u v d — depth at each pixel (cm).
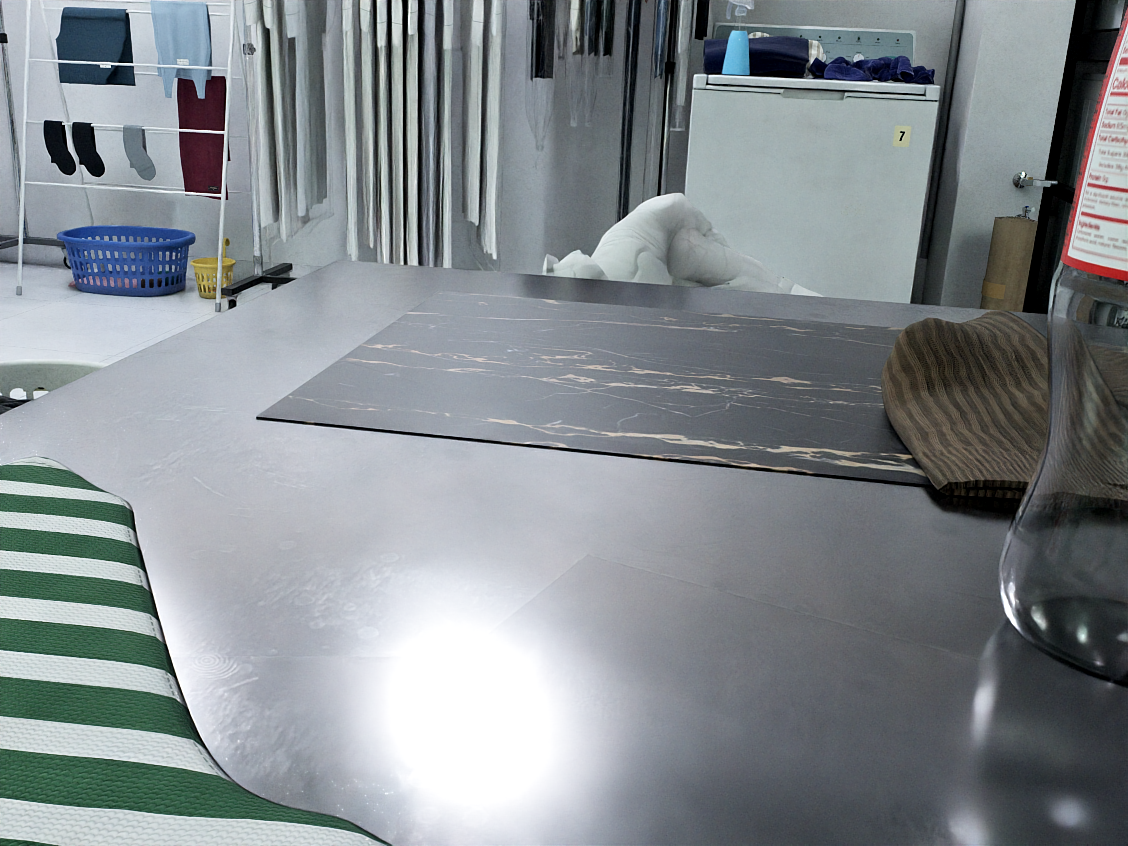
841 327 53.6
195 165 428.0
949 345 41.1
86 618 23.3
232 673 22.3
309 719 20.9
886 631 25.0
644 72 410.0
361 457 34.2
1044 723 21.7
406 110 369.3
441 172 375.3
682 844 18.0
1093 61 381.1
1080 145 367.6
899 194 312.6
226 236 460.4
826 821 18.7
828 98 311.2
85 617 23.3
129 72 418.7
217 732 20.3
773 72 322.5
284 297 55.0
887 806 19.1
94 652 22.0
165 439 35.0
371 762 19.7
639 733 20.9
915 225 314.4
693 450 35.9
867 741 20.9
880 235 317.0
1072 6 340.8
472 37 353.2
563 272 71.1
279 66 368.2
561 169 426.7
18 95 457.6
